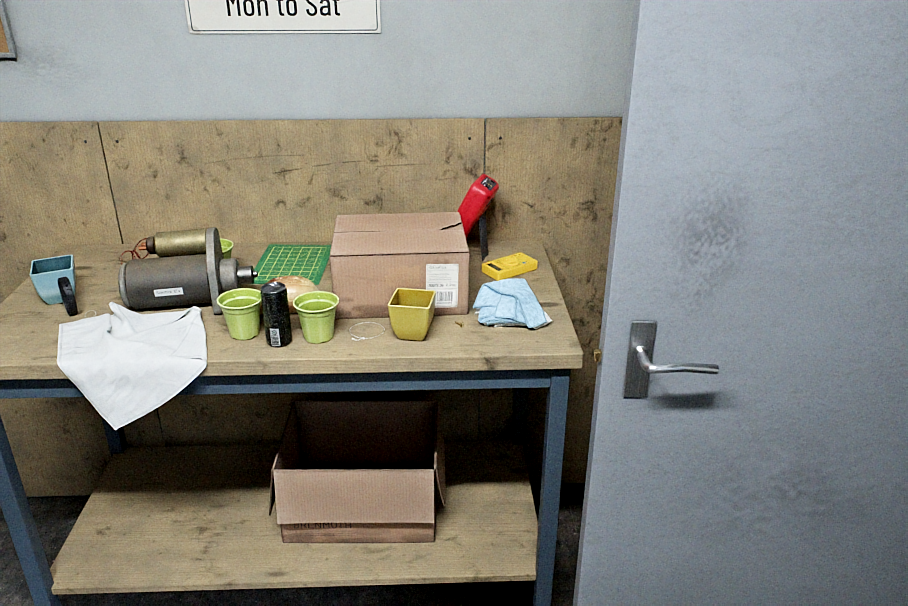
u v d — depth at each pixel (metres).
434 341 1.630
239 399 2.342
